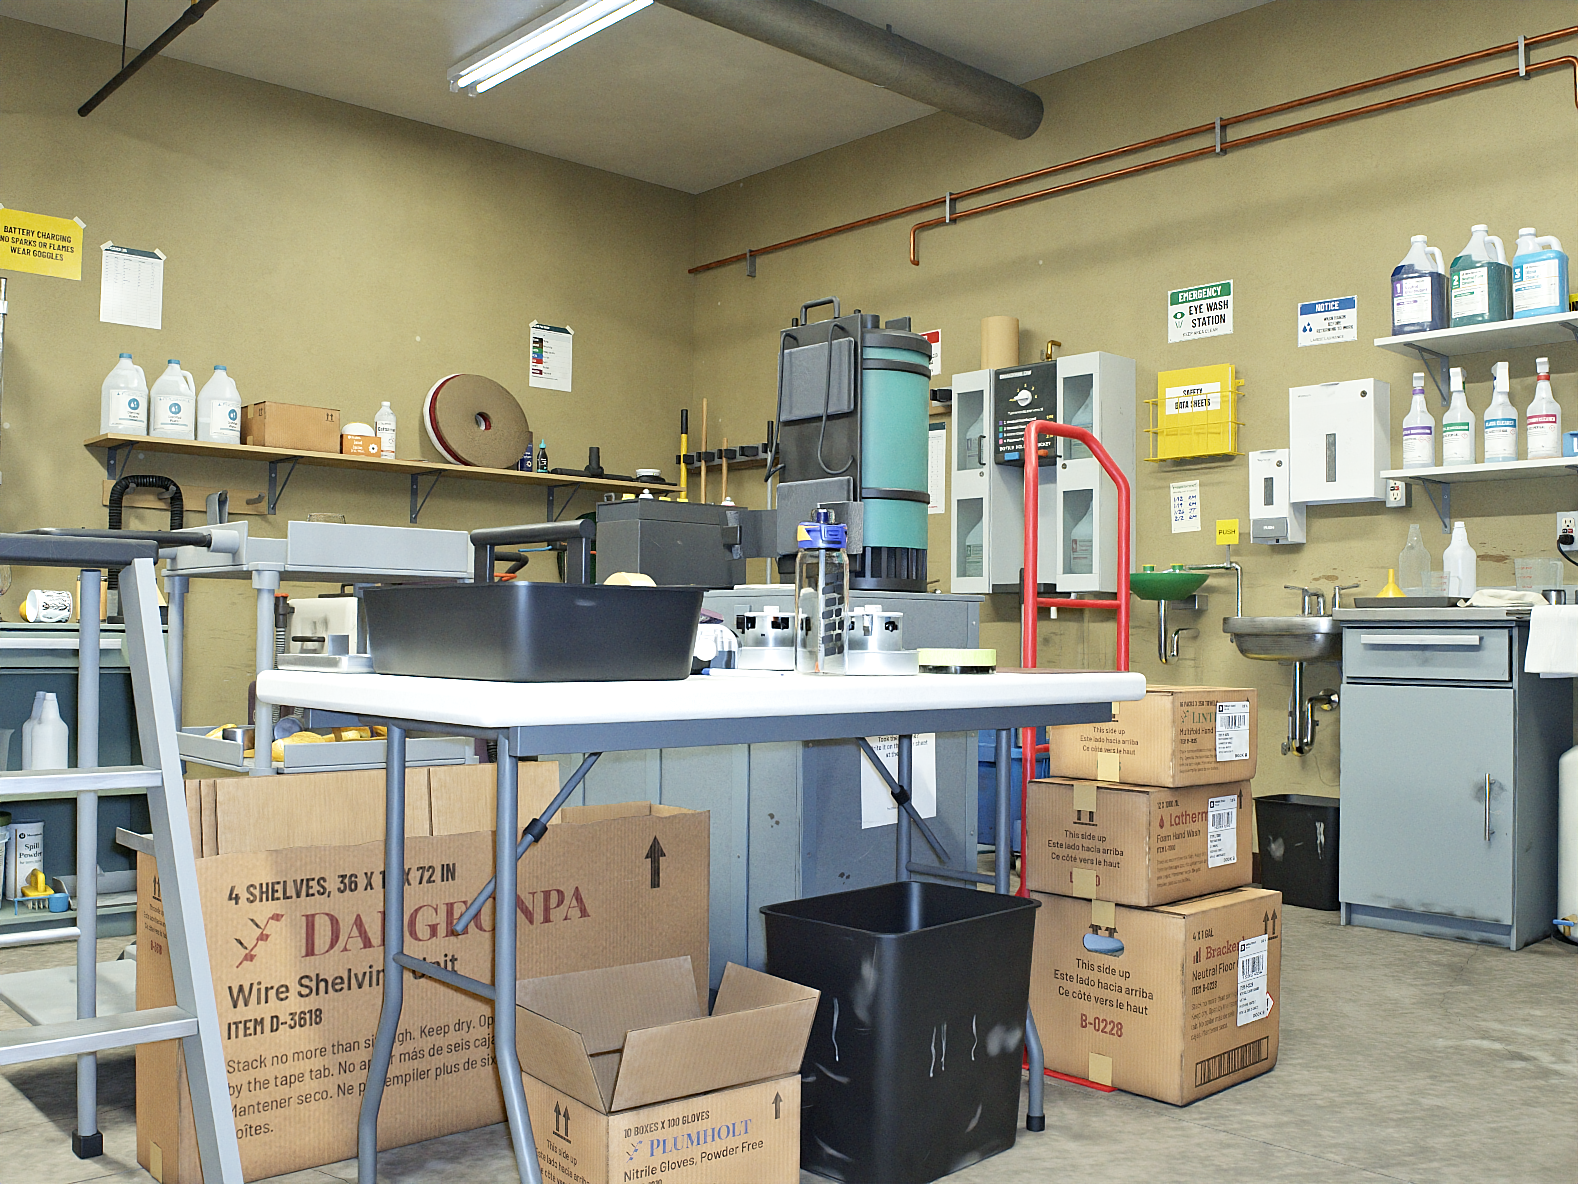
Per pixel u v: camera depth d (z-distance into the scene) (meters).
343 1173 2.062
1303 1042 2.792
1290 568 4.588
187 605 5.239
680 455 6.704
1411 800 3.796
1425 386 4.275
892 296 5.920
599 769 3.177
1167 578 4.569
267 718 2.394
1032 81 5.409
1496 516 4.110
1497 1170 2.093
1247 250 4.728
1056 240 5.310
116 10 4.794
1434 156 4.265
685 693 1.675
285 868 2.061
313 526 2.433
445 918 2.236
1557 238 3.997
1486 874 3.643
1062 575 4.982
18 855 3.648
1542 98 4.031
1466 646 3.703
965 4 4.757
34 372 4.886
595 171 6.505
